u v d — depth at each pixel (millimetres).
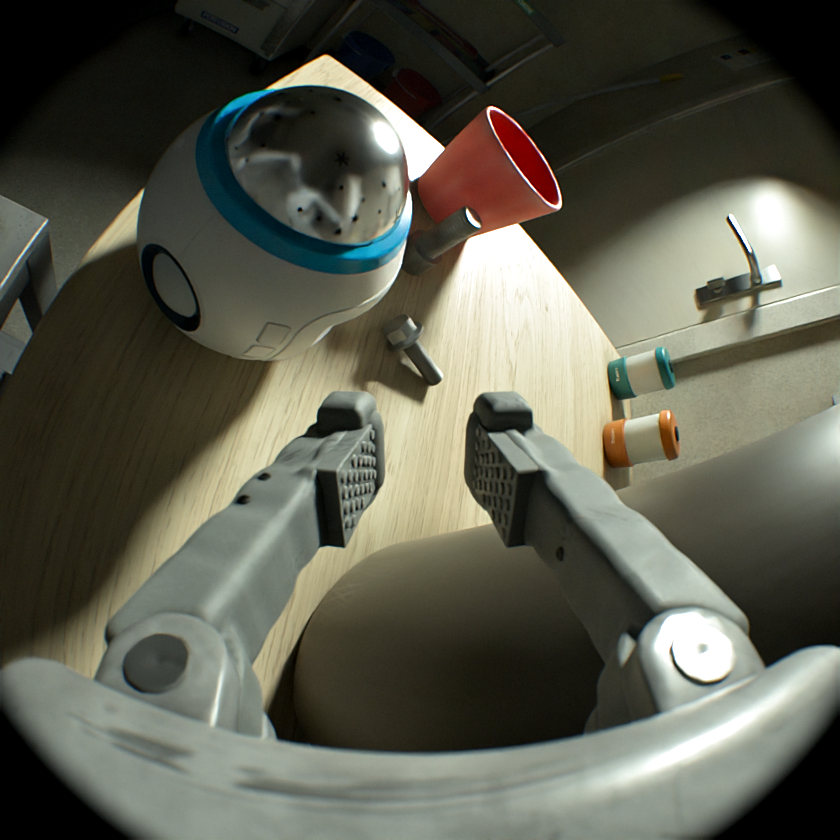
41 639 83
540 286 437
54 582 96
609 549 57
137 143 717
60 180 555
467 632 103
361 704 114
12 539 86
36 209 514
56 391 112
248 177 90
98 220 652
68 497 109
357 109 94
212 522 63
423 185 296
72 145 563
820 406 346
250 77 1015
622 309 705
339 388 216
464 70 943
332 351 217
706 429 492
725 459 94
